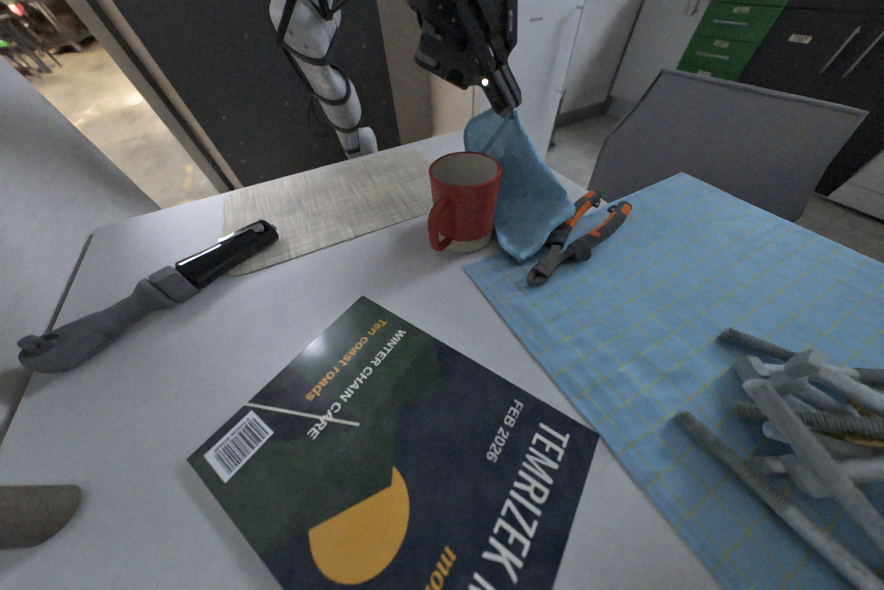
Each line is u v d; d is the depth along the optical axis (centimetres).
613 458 20.5
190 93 106.0
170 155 224.6
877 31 122.3
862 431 17.0
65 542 18.6
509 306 29.3
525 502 18.7
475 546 17.4
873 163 138.0
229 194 45.7
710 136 55.5
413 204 41.6
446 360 25.3
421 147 54.0
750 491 18.9
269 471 20.3
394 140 155.7
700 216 37.3
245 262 34.9
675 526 17.9
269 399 23.7
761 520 18.0
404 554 17.3
